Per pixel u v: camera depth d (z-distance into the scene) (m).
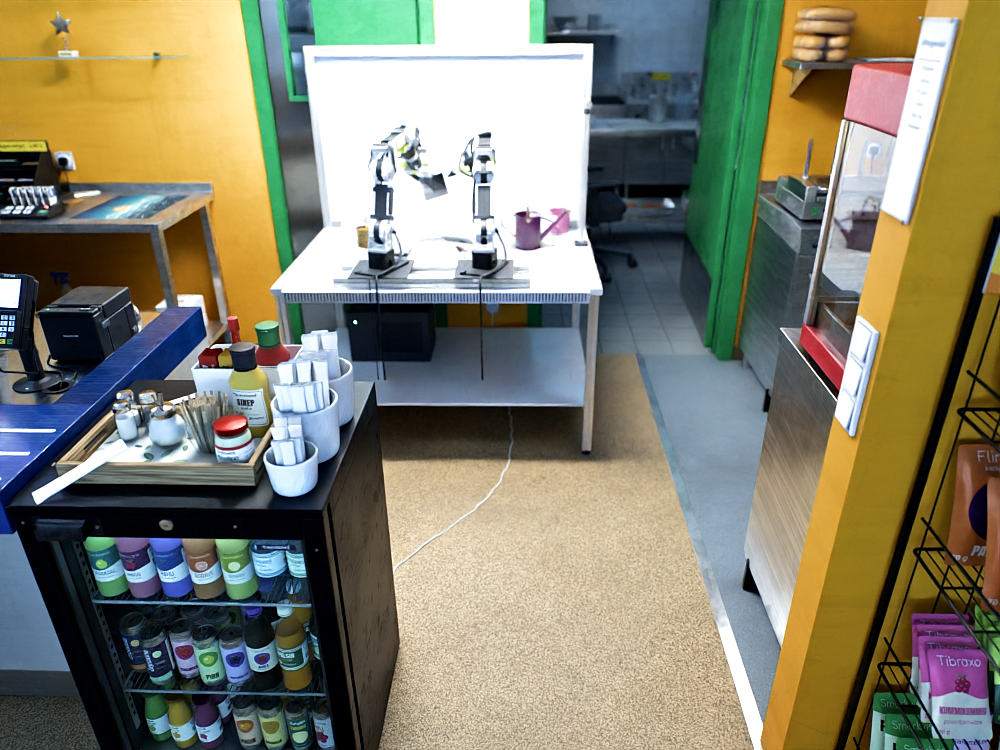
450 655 2.192
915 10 3.212
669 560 2.559
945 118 1.110
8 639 1.980
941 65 1.096
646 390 3.686
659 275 5.254
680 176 7.163
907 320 1.259
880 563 1.498
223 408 1.475
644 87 7.034
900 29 3.247
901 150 1.212
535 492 2.923
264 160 3.588
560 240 3.395
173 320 2.118
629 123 5.720
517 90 3.352
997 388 1.311
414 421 3.431
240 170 3.625
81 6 3.316
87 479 1.432
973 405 1.328
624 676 2.118
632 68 7.428
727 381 3.769
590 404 3.050
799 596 1.660
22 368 1.889
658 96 5.809
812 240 3.039
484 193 2.842
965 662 1.414
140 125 3.543
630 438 3.281
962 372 1.299
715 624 2.293
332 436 1.485
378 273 2.821
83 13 3.329
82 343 1.893
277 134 3.551
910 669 1.629
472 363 3.451
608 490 2.931
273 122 3.516
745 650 2.200
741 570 2.510
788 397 2.034
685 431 3.331
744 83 3.504
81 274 3.901
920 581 1.515
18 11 3.334
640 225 6.450
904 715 1.451
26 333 1.715
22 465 1.449
